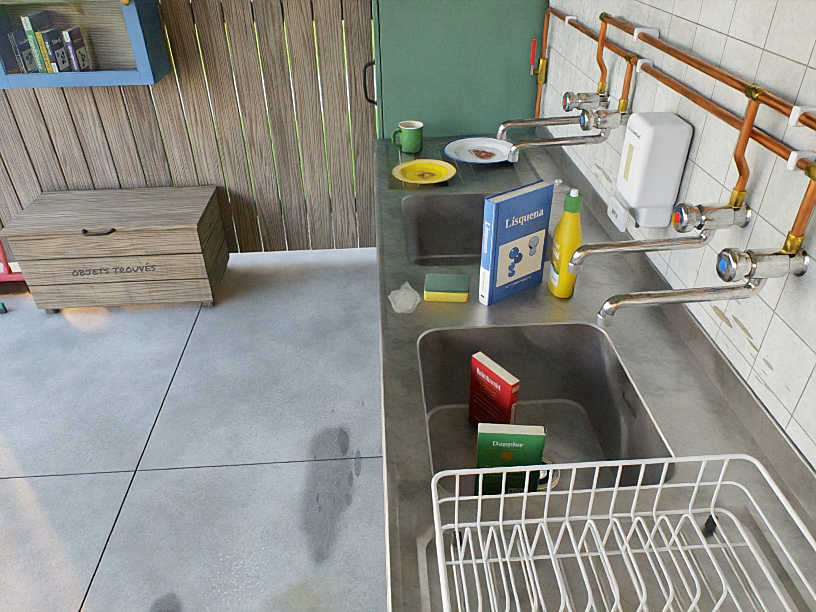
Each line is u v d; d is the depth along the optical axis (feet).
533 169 6.310
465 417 4.249
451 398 4.311
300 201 9.984
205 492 6.468
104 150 9.313
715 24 3.358
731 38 3.215
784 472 2.920
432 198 5.821
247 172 9.652
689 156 3.704
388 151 6.843
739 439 3.158
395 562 2.595
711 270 3.515
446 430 4.149
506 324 4.030
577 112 5.718
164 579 5.647
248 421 7.338
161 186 9.690
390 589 2.496
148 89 8.858
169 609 5.407
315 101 9.103
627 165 3.883
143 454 6.924
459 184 6.041
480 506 2.617
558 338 4.103
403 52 6.769
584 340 4.098
